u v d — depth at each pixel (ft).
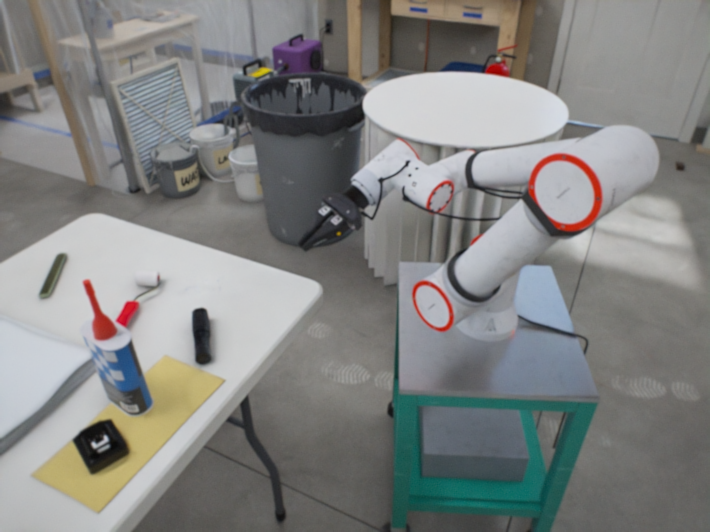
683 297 7.925
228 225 9.491
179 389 3.414
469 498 4.681
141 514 2.881
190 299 4.119
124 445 3.007
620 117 12.551
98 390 3.419
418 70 14.075
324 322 7.507
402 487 4.531
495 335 4.197
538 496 4.686
